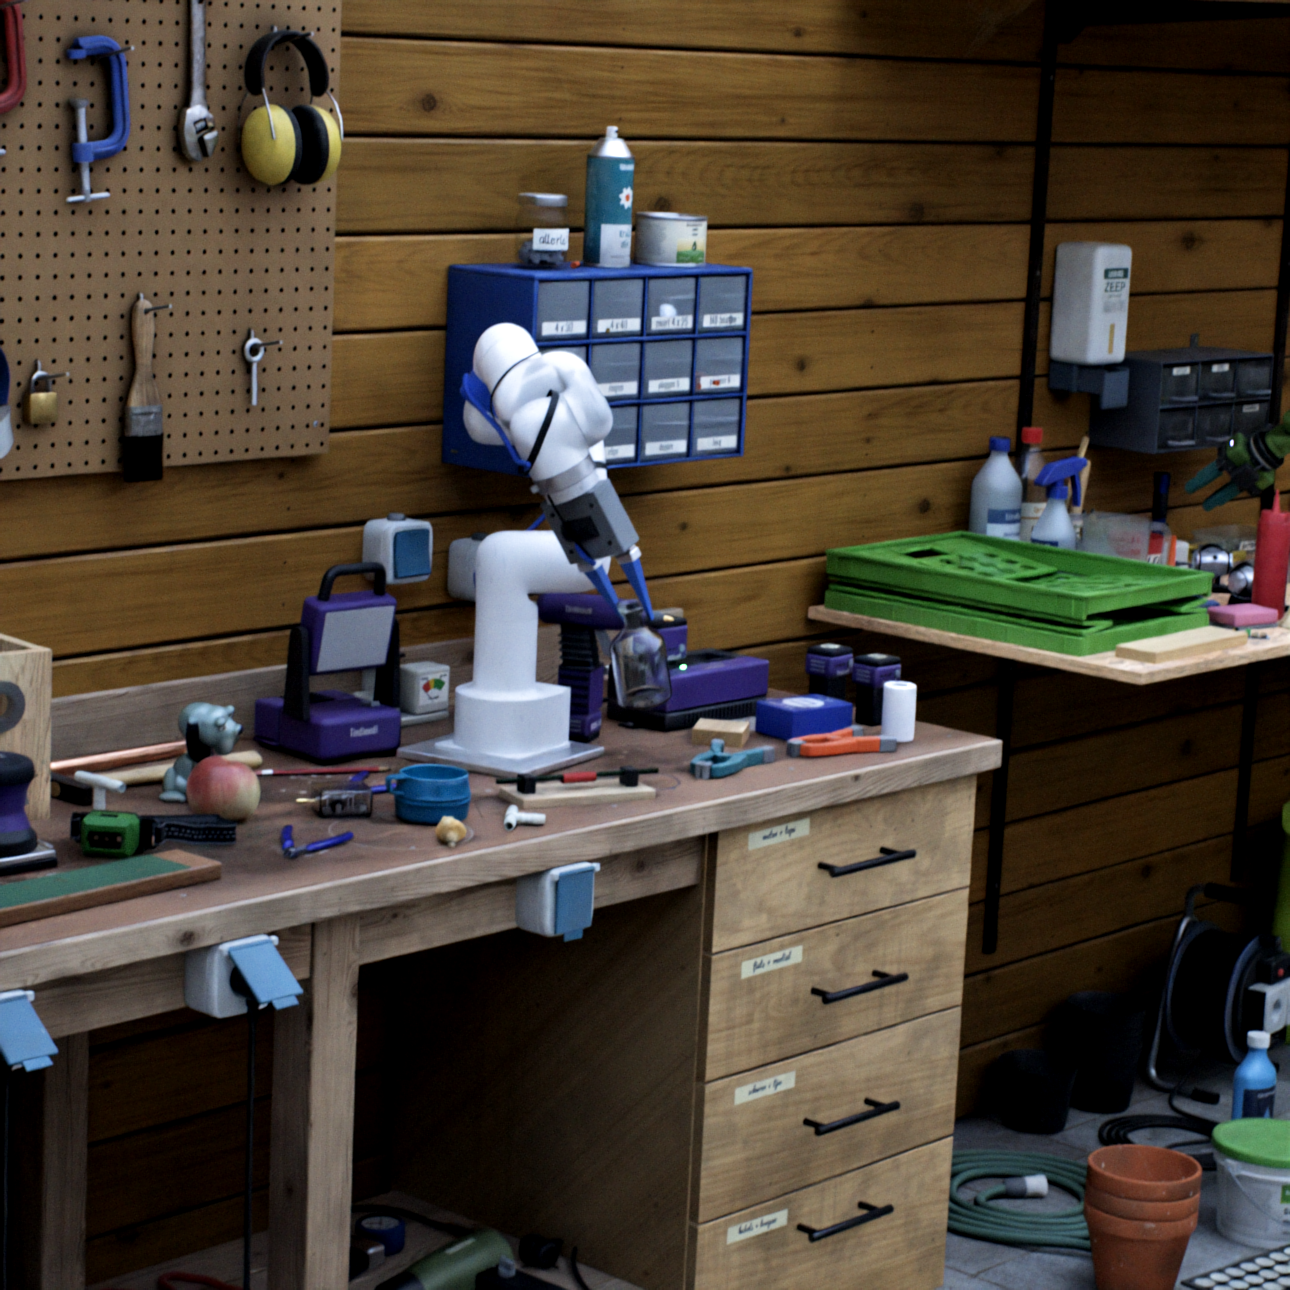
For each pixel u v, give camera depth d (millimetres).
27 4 3765
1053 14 5259
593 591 4678
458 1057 4400
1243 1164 5040
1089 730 5684
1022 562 5140
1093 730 5696
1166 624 4874
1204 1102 5751
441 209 4335
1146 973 5947
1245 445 5390
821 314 4962
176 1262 4215
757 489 4912
